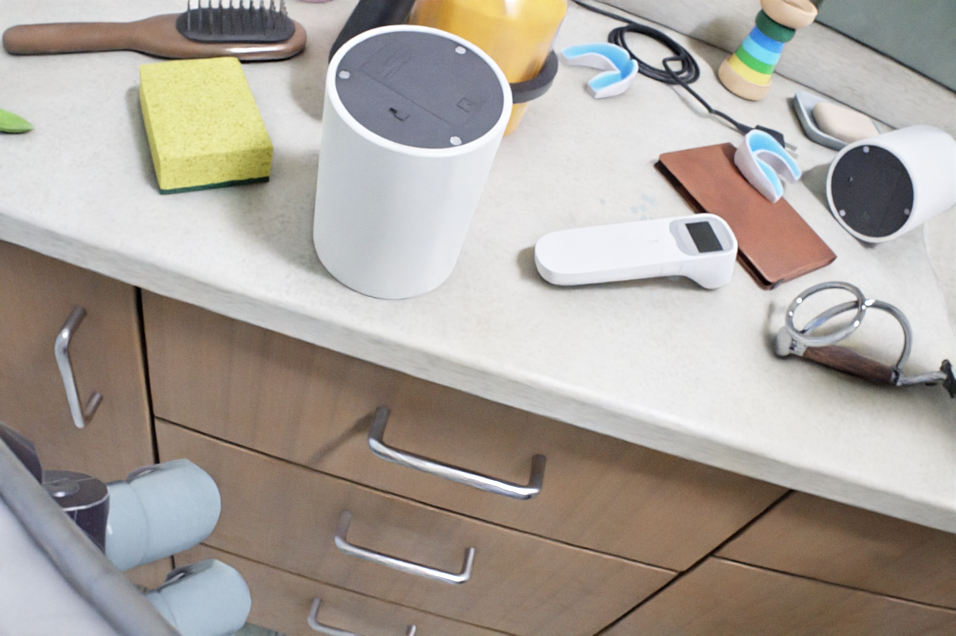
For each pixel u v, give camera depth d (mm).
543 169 560
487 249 490
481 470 539
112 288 465
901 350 544
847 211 622
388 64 361
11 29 488
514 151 565
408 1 455
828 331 532
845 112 727
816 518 513
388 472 565
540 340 453
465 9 477
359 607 802
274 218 460
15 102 467
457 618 771
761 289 540
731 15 754
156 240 425
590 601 680
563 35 706
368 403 502
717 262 482
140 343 508
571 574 642
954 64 731
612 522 562
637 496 528
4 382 593
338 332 434
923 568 547
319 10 626
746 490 500
